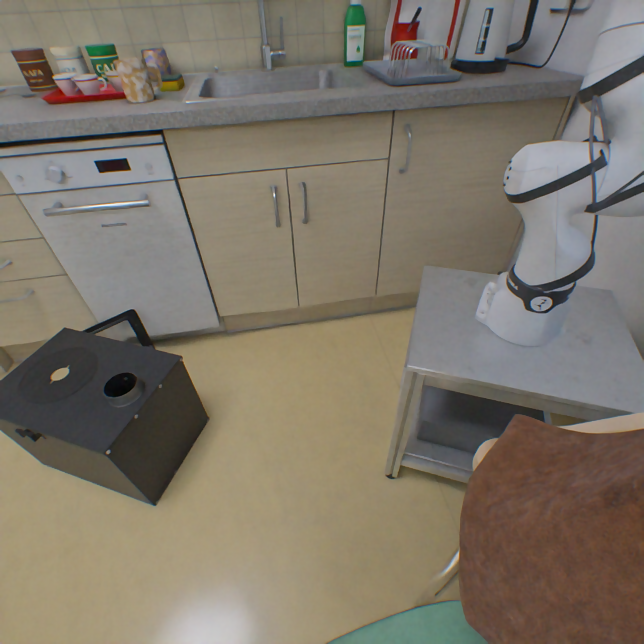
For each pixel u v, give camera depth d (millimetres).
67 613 886
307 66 1386
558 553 257
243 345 1548
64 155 970
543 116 1123
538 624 272
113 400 905
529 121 1127
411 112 1053
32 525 1040
